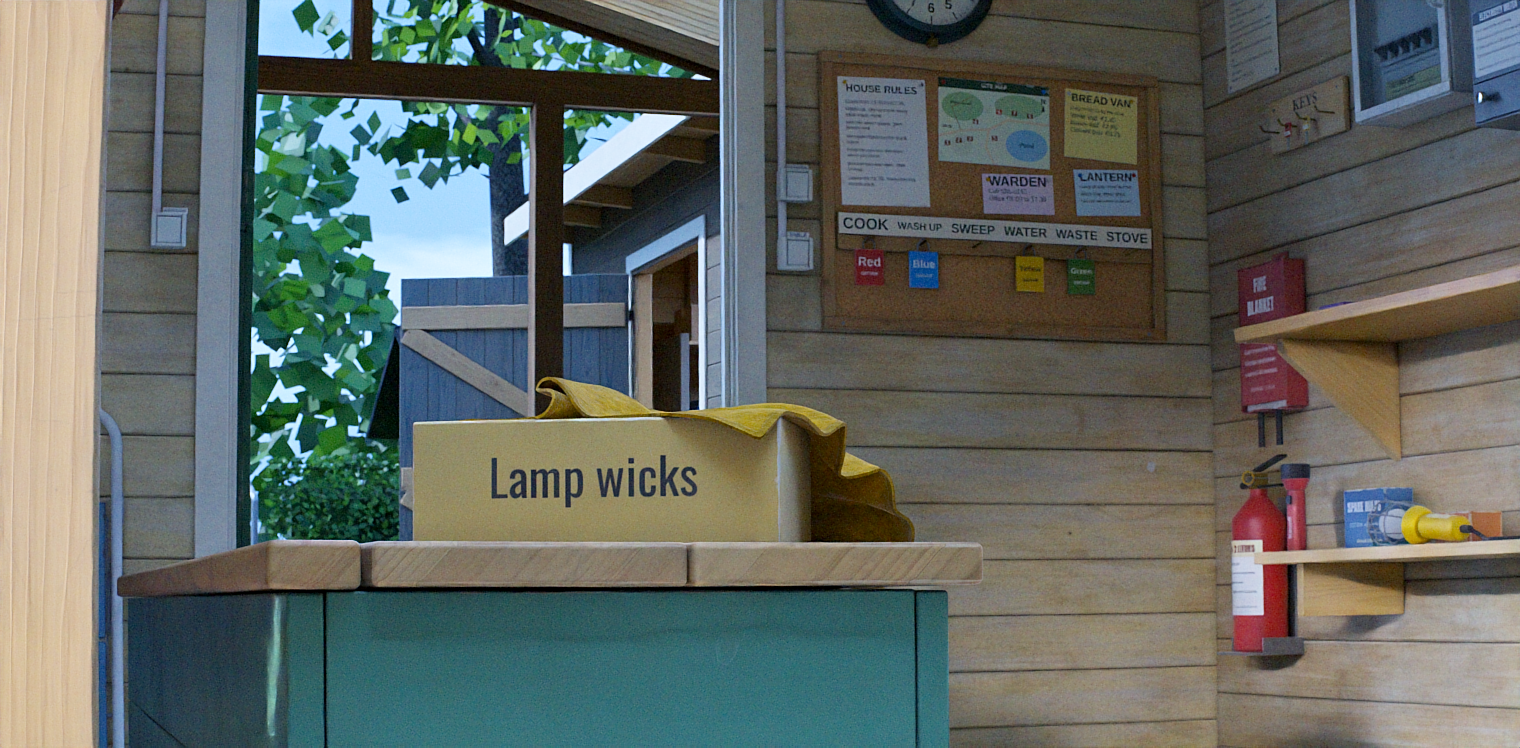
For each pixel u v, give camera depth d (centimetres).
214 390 420.9
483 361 1089.4
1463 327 397.0
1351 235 437.2
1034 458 474.0
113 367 416.5
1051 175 478.6
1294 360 413.9
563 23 724.7
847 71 466.0
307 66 671.1
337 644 108.5
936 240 468.0
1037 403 475.1
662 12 696.3
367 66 676.8
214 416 420.5
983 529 469.2
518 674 111.2
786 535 123.2
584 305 1086.4
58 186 81.3
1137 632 478.6
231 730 134.5
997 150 475.2
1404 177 419.9
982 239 471.0
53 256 81.1
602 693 112.4
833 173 462.2
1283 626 450.1
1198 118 492.7
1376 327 396.9
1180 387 486.1
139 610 231.8
